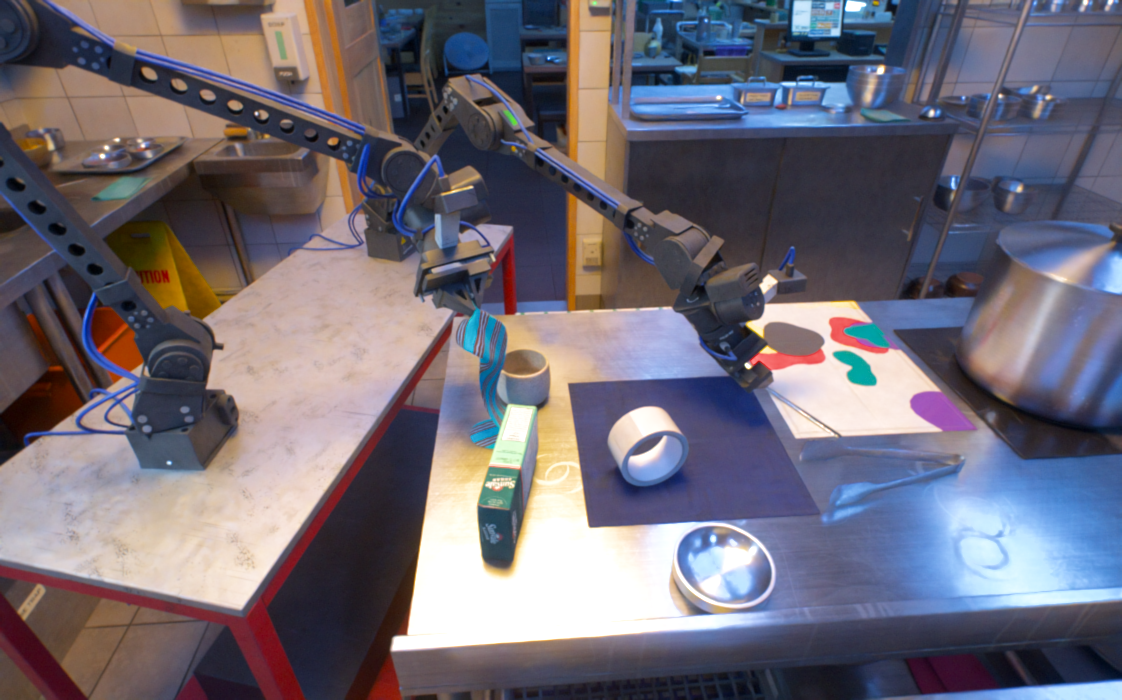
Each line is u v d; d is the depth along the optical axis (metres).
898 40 2.365
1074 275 0.810
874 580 0.679
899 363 1.034
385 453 1.607
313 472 0.816
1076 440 0.866
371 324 1.139
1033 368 0.877
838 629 0.578
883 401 0.947
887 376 1.002
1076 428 0.888
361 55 2.704
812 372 1.012
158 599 0.677
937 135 2.084
